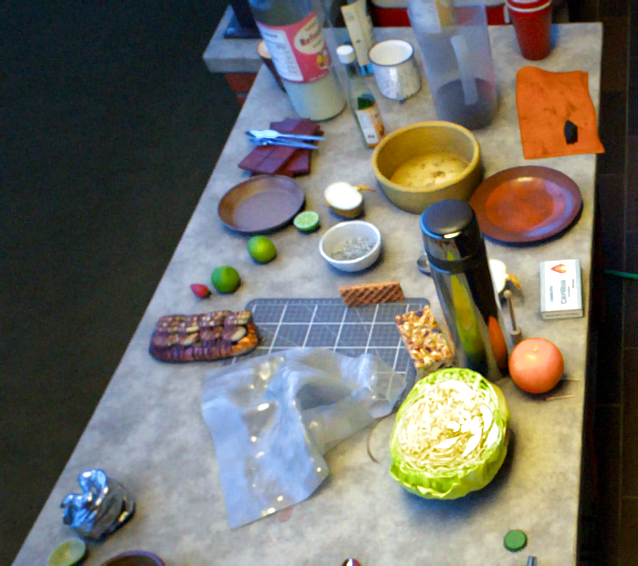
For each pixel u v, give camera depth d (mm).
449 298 1080
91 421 1250
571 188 1479
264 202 1525
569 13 3551
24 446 2350
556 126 1618
